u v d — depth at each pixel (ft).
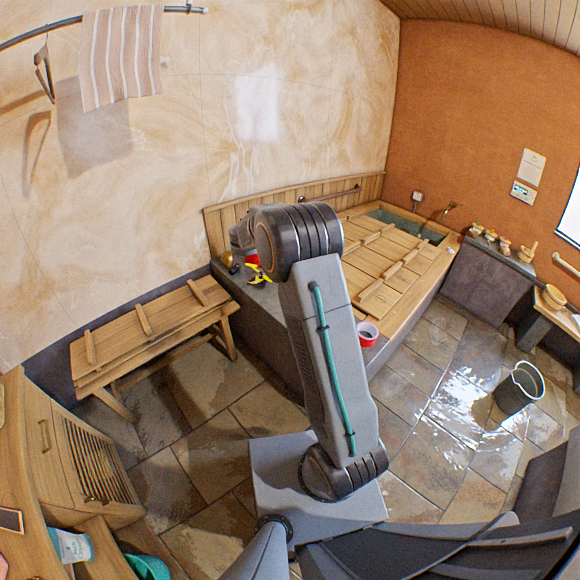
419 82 4.458
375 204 7.091
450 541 0.423
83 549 0.774
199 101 2.572
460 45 2.874
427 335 5.124
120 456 2.823
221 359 4.595
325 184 5.348
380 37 3.564
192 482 2.750
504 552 0.183
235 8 1.790
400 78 4.764
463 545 0.344
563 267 3.606
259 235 0.965
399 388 4.102
